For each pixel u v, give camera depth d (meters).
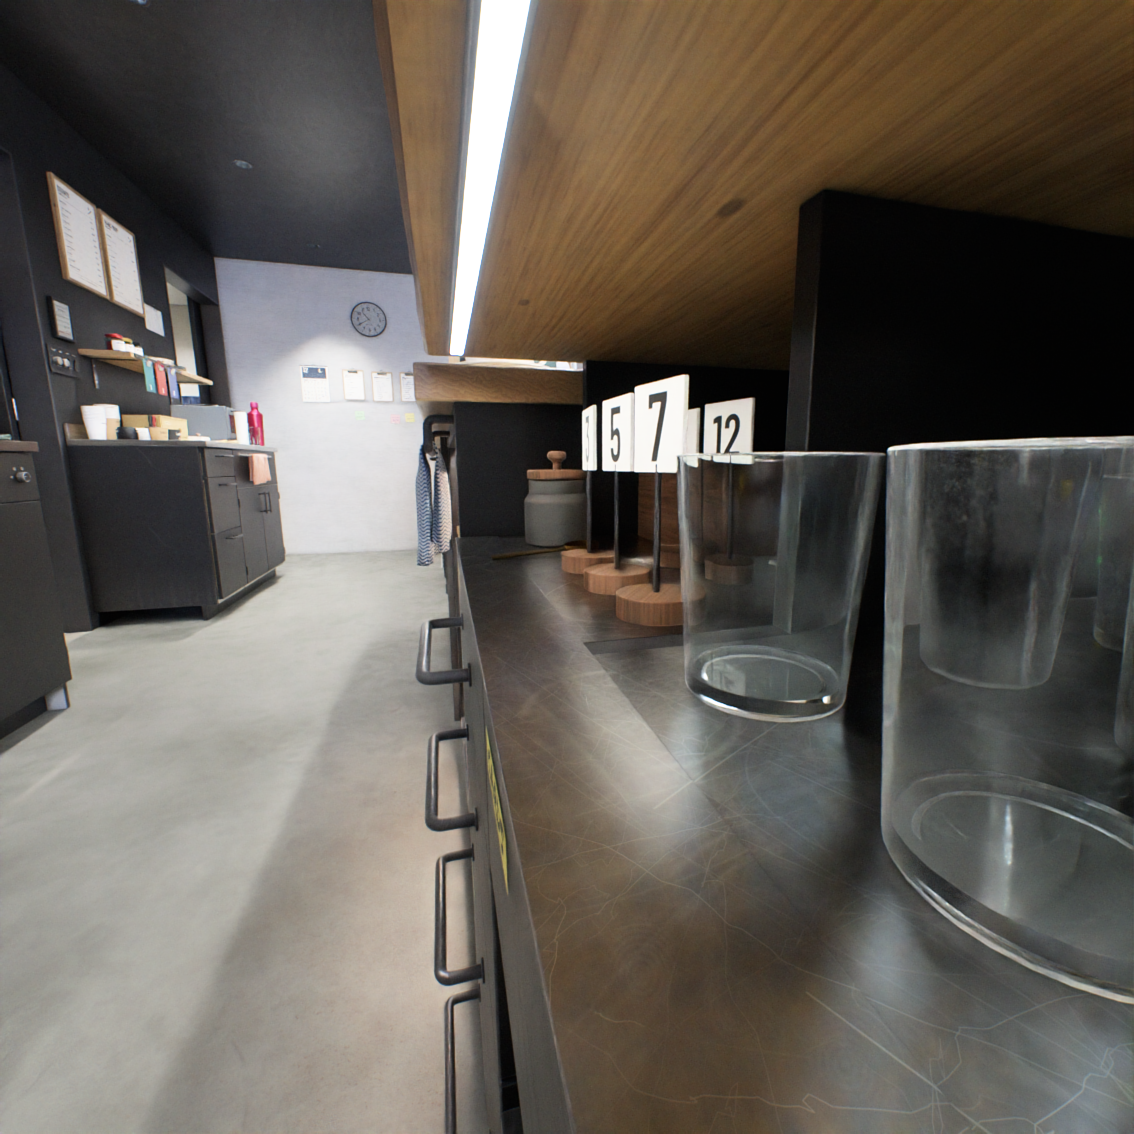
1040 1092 0.076
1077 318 0.297
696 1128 0.071
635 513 0.693
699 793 0.144
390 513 4.857
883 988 0.091
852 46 0.162
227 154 2.803
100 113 2.476
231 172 2.976
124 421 2.804
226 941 0.880
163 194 3.216
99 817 1.190
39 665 1.591
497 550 0.553
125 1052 0.714
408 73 0.173
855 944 0.099
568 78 0.175
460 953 0.858
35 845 1.103
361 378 4.604
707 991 0.090
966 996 0.090
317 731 1.573
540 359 0.642
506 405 0.659
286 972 0.826
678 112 0.192
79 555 2.468
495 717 0.187
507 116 0.181
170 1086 0.674
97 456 2.463
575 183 0.241
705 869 0.117
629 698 0.204
